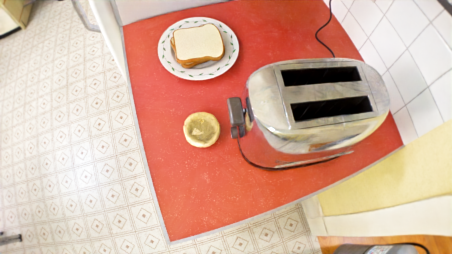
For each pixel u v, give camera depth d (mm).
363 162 535
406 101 517
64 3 1877
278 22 667
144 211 1312
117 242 1231
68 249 1167
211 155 522
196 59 560
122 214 1294
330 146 388
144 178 1378
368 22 568
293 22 672
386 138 562
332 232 1073
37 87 1538
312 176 517
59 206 1262
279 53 626
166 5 655
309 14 692
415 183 528
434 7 338
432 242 1273
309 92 373
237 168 515
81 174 1352
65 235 1199
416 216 506
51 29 1750
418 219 497
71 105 1505
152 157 512
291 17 679
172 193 489
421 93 453
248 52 620
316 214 1224
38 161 1346
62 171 1344
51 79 1568
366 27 585
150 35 624
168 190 490
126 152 1424
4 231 1131
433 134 441
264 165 477
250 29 649
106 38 690
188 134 515
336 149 412
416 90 469
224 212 482
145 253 1225
